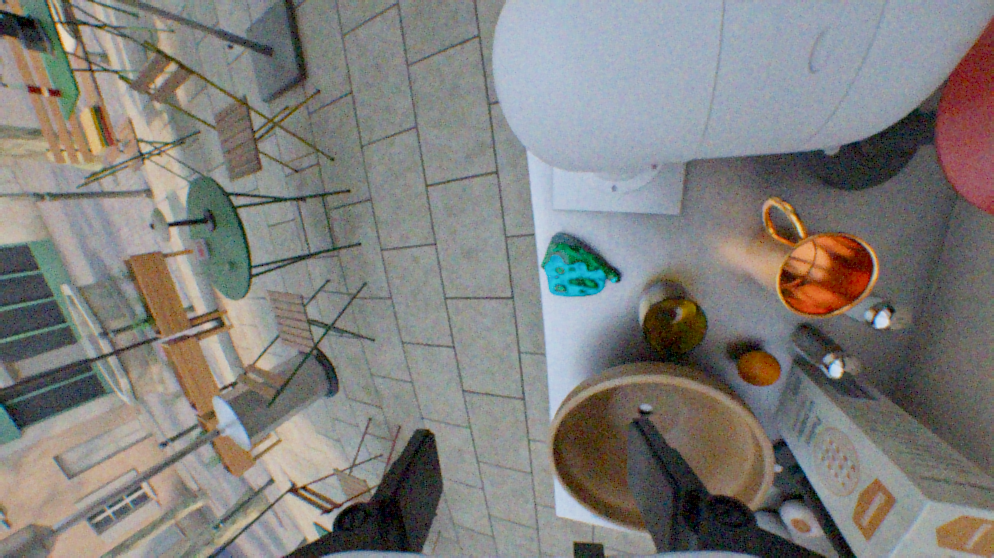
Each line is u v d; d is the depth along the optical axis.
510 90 0.118
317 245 1.998
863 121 0.084
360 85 1.478
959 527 0.166
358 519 0.074
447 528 2.510
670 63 0.088
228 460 2.890
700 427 0.407
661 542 0.078
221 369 3.660
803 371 0.333
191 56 1.996
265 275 2.411
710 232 0.356
